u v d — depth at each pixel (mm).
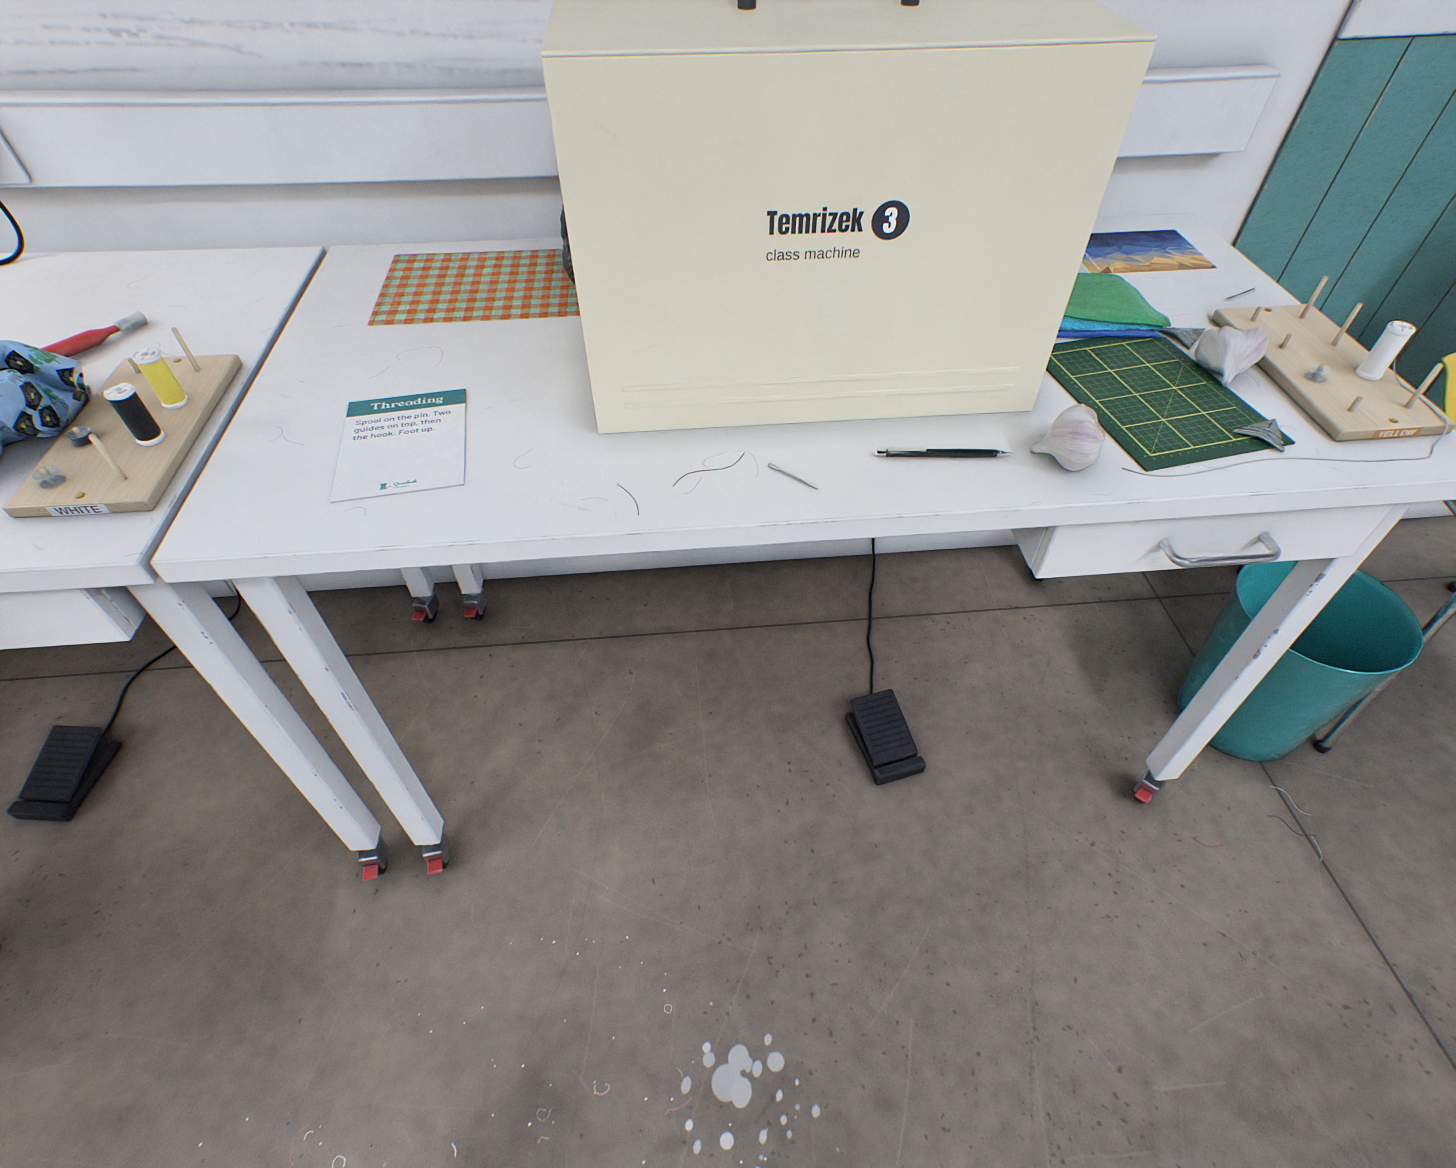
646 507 740
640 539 724
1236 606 1278
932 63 597
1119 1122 1039
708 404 803
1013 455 796
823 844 1298
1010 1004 1134
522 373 894
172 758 1398
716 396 797
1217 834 1312
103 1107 1047
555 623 1616
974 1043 1100
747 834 1309
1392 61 1122
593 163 625
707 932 1201
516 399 859
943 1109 1047
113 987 1145
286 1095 1055
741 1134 1027
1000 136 640
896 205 672
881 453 788
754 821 1325
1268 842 1303
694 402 797
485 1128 1030
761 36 597
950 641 1589
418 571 1507
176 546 702
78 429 769
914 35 600
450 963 1168
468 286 1032
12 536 709
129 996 1137
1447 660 1563
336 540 708
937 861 1279
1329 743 1403
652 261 688
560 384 879
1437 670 1546
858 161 643
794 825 1320
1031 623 1622
